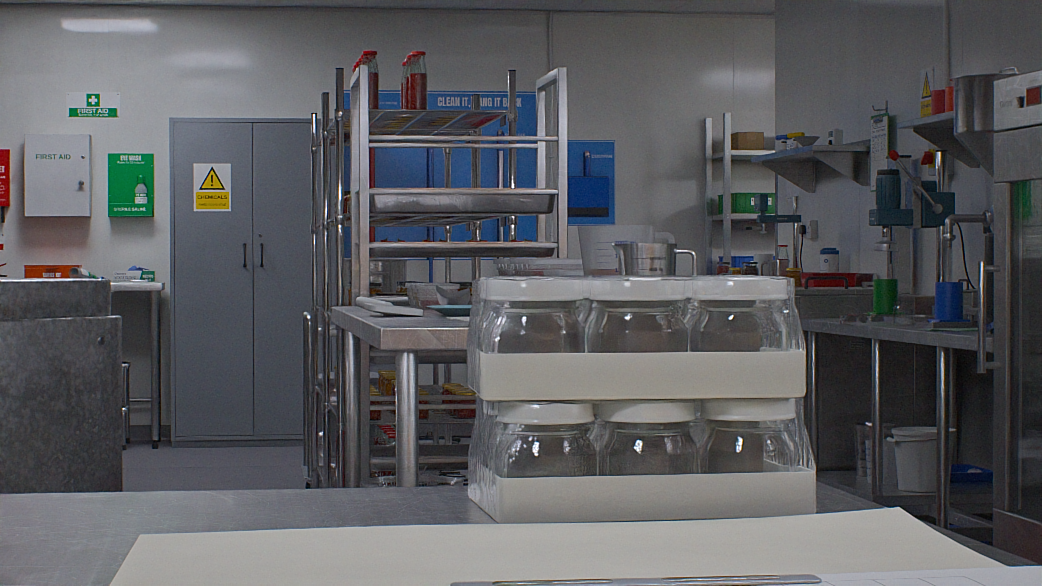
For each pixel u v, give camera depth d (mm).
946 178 6949
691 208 11519
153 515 867
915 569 698
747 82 11559
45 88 10964
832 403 7247
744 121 11559
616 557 724
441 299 4379
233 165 10650
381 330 3355
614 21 11436
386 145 5393
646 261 3753
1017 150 5105
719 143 11539
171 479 9096
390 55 11247
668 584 545
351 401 4888
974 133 6078
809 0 9189
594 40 11420
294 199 10701
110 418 4817
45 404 4645
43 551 758
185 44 11075
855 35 8515
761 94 11572
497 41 11337
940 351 5808
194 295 10629
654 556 727
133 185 11036
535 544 755
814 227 9077
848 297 7250
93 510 884
